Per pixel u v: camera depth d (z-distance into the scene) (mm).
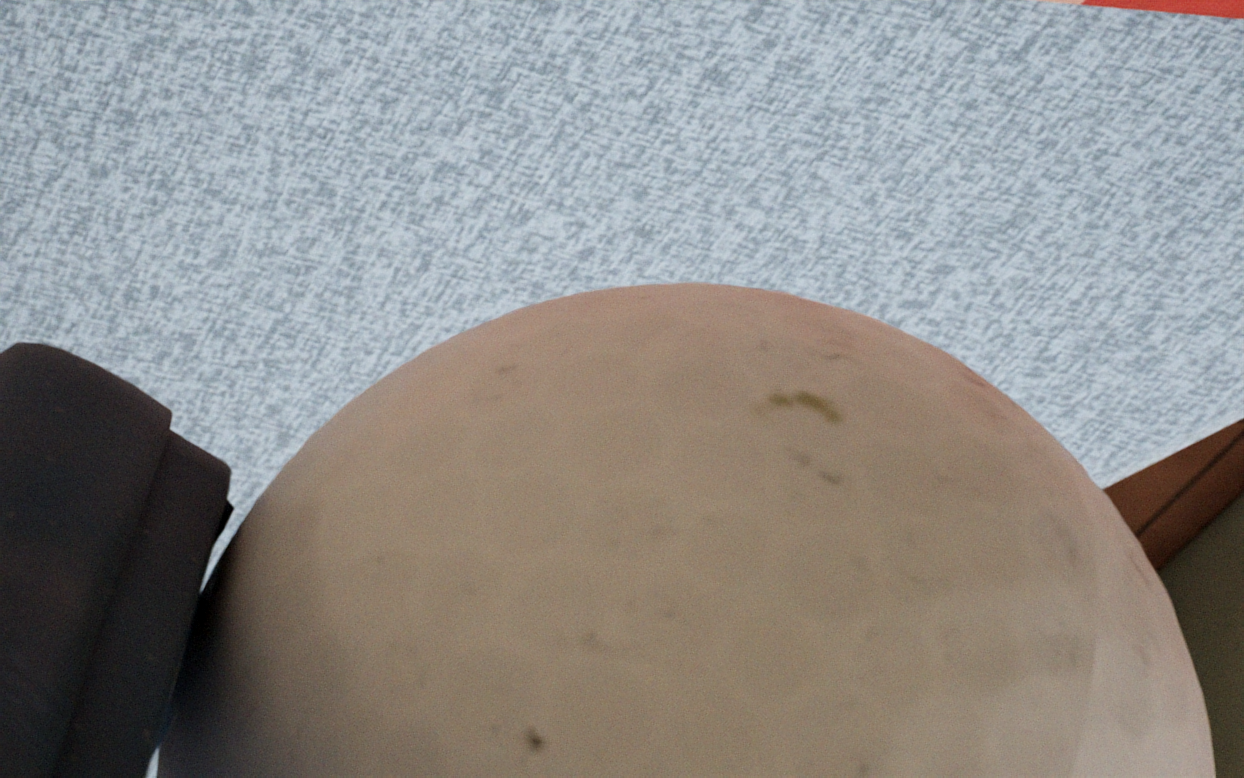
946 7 331
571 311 113
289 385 387
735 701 99
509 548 102
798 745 99
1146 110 347
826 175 355
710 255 367
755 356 108
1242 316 382
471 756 100
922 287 374
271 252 364
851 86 342
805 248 367
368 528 106
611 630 100
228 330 377
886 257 369
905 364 111
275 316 375
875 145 351
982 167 355
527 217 360
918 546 103
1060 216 363
